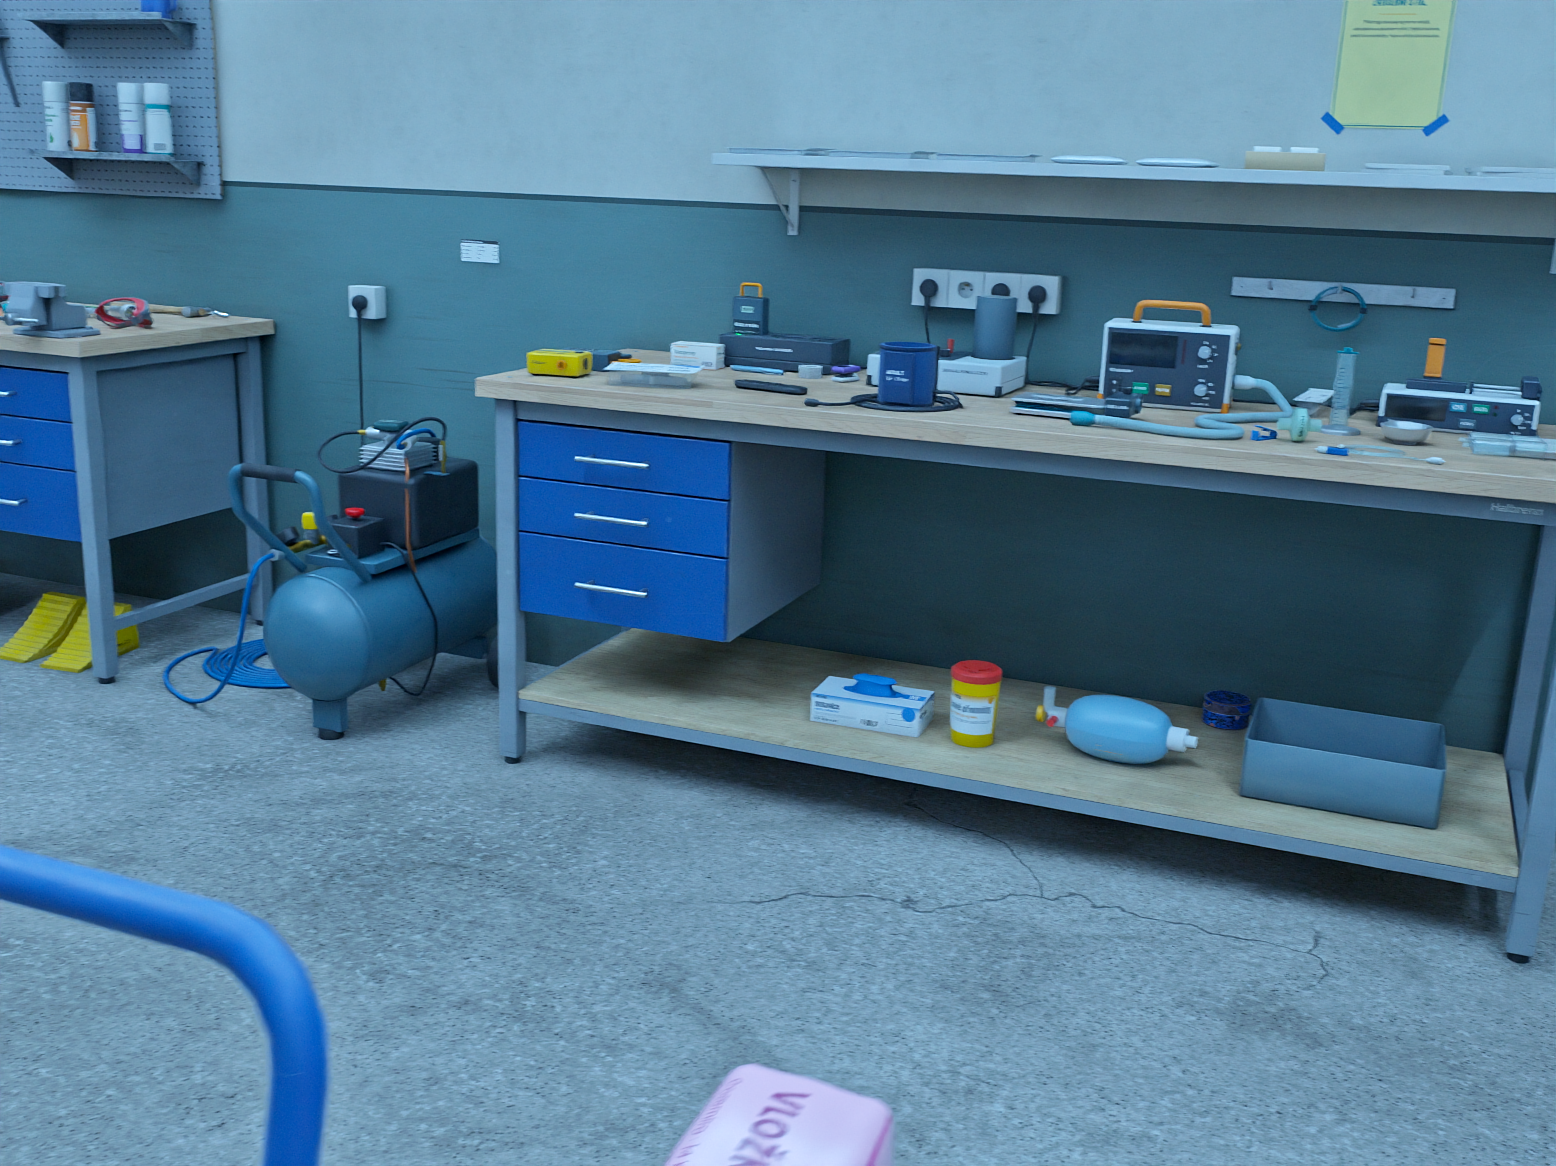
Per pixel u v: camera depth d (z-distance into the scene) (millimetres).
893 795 3418
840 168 3328
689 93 3693
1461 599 3289
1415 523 3290
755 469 3280
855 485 3759
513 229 3958
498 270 4002
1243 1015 2560
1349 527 3343
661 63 3703
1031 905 2923
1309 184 2981
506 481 3348
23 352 3803
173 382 4084
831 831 3220
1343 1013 2578
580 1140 2172
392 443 3618
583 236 3886
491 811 3261
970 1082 2344
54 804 3220
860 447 3028
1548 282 3092
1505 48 3029
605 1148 2157
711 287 3785
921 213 3545
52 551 4839
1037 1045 2451
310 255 4215
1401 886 3057
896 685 3598
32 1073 2285
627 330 3899
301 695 3920
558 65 3807
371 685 4012
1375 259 3203
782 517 3465
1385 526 3314
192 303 4407
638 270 3850
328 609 3472
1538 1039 2519
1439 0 3052
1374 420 3121
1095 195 3388
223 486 4311
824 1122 568
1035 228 3454
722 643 3870
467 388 4119
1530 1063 2448
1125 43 3294
